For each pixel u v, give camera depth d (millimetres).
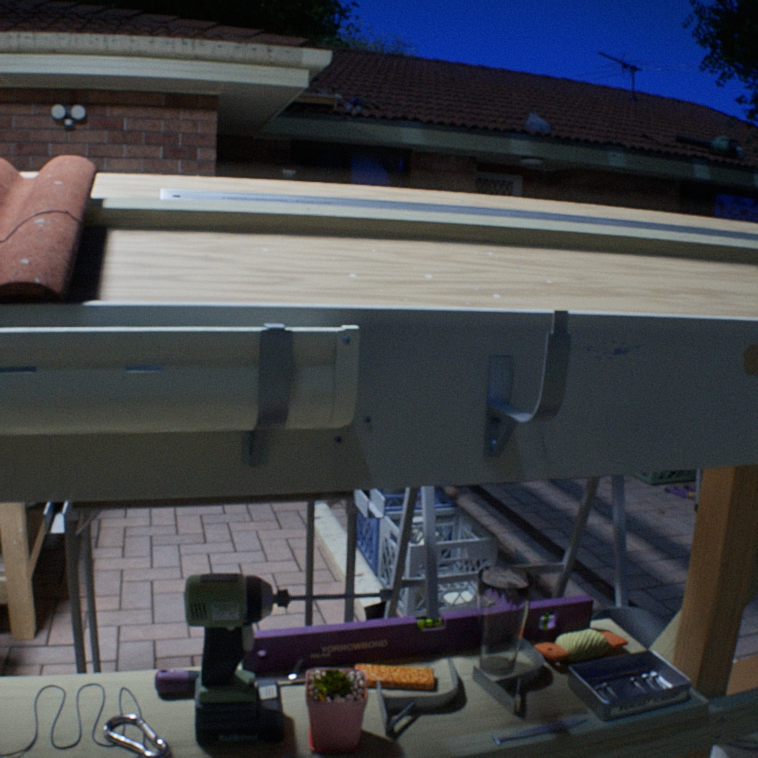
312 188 1190
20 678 1048
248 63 4396
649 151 7718
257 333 620
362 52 11081
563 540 3423
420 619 2634
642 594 2879
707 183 8716
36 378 577
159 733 960
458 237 1067
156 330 595
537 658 1182
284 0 15568
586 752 1026
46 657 2208
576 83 12177
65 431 615
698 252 1193
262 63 4414
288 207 1012
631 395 880
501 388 825
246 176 7064
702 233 1267
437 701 1055
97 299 753
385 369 784
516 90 9981
